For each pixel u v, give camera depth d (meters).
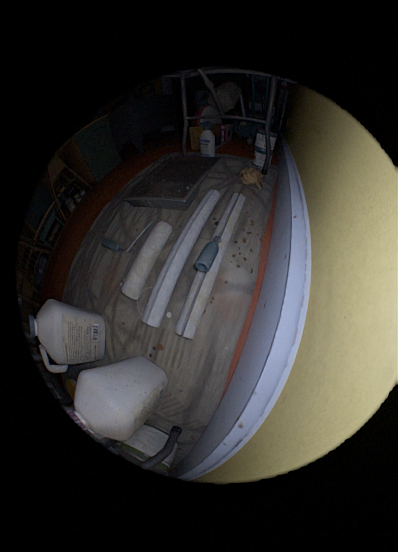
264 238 0.382
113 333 0.274
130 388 0.121
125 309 0.302
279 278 0.215
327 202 0.122
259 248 0.367
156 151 0.732
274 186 0.489
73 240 0.402
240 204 0.378
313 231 0.161
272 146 0.403
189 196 0.373
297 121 0.199
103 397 0.063
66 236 0.425
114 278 0.330
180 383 0.244
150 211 0.419
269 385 0.112
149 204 0.404
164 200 0.365
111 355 0.249
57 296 0.286
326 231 0.124
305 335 0.116
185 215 0.407
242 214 0.411
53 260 0.362
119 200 0.462
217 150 0.651
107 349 0.253
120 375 0.135
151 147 0.835
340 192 0.088
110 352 0.252
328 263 0.113
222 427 0.124
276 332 0.143
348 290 0.073
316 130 0.094
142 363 0.222
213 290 0.325
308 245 0.164
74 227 0.443
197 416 0.206
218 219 0.401
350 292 0.070
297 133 0.234
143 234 0.382
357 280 0.064
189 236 0.328
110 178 0.619
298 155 0.250
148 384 0.165
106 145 0.411
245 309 0.311
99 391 0.066
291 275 0.164
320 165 0.127
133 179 0.537
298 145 0.242
